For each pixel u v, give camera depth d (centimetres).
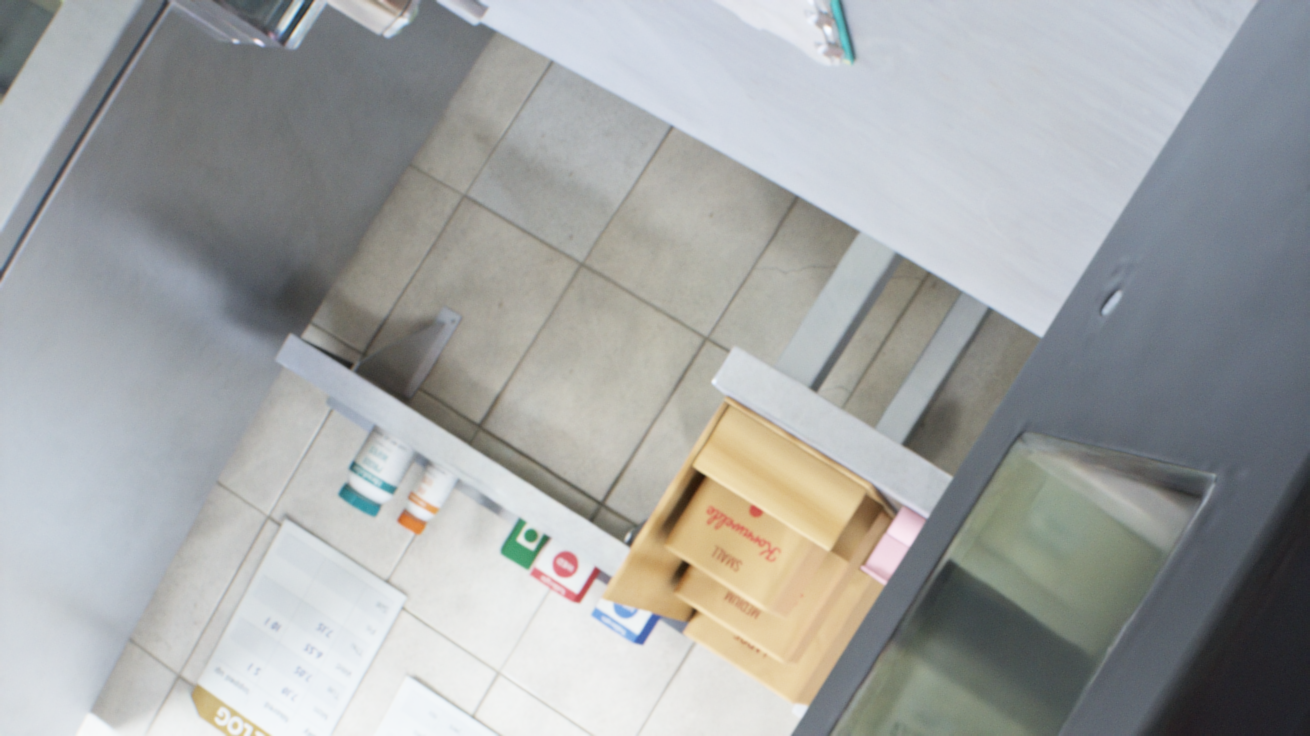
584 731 232.7
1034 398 17.2
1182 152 17.2
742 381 158.7
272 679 238.4
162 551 232.4
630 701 231.9
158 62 170.6
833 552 174.1
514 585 234.0
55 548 207.3
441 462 214.4
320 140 208.2
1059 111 27.9
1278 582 11.8
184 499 230.0
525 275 233.8
